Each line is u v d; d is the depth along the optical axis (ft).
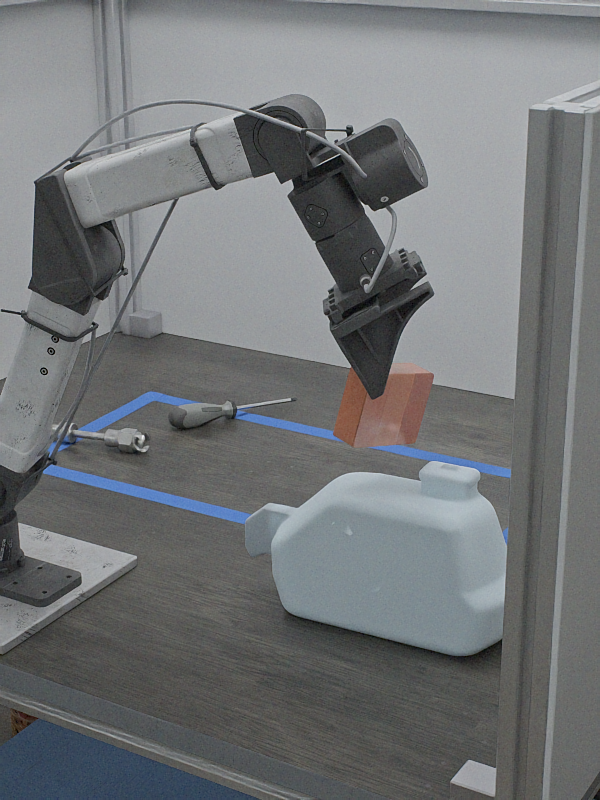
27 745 7.669
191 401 6.905
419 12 6.542
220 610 5.016
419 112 6.695
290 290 7.371
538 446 3.472
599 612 3.838
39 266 4.567
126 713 4.464
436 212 6.809
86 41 7.309
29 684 4.656
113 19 7.258
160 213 7.644
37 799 7.234
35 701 4.753
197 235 7.564
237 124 4.295
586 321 3.323
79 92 7.332
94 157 7.527
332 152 4.282
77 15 7.215
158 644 4.805
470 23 6.434
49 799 7.233
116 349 7.629
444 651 4.705
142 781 7.368
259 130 4.295
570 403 3.360
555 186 3.246
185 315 7.770
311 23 6.839
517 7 6.164
